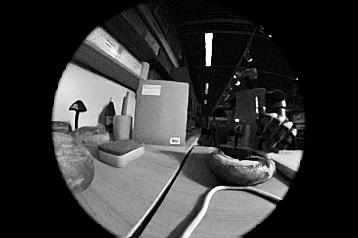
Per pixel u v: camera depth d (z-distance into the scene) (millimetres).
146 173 120
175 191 88
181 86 309
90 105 373
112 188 71
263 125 129
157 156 199
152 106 297
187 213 57
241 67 2586
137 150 169
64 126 187
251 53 1767
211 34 1566
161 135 302
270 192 62
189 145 343
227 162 107
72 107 157
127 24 314
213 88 5094
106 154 117
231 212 53
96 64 307
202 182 108
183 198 77
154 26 707
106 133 195
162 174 124
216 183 103
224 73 3309
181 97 309
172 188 93
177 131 309
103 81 427
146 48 564
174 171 137
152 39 591
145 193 78
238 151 146
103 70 376
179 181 109
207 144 4461
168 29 1108
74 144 57
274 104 400
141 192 78
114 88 524
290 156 117
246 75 551
